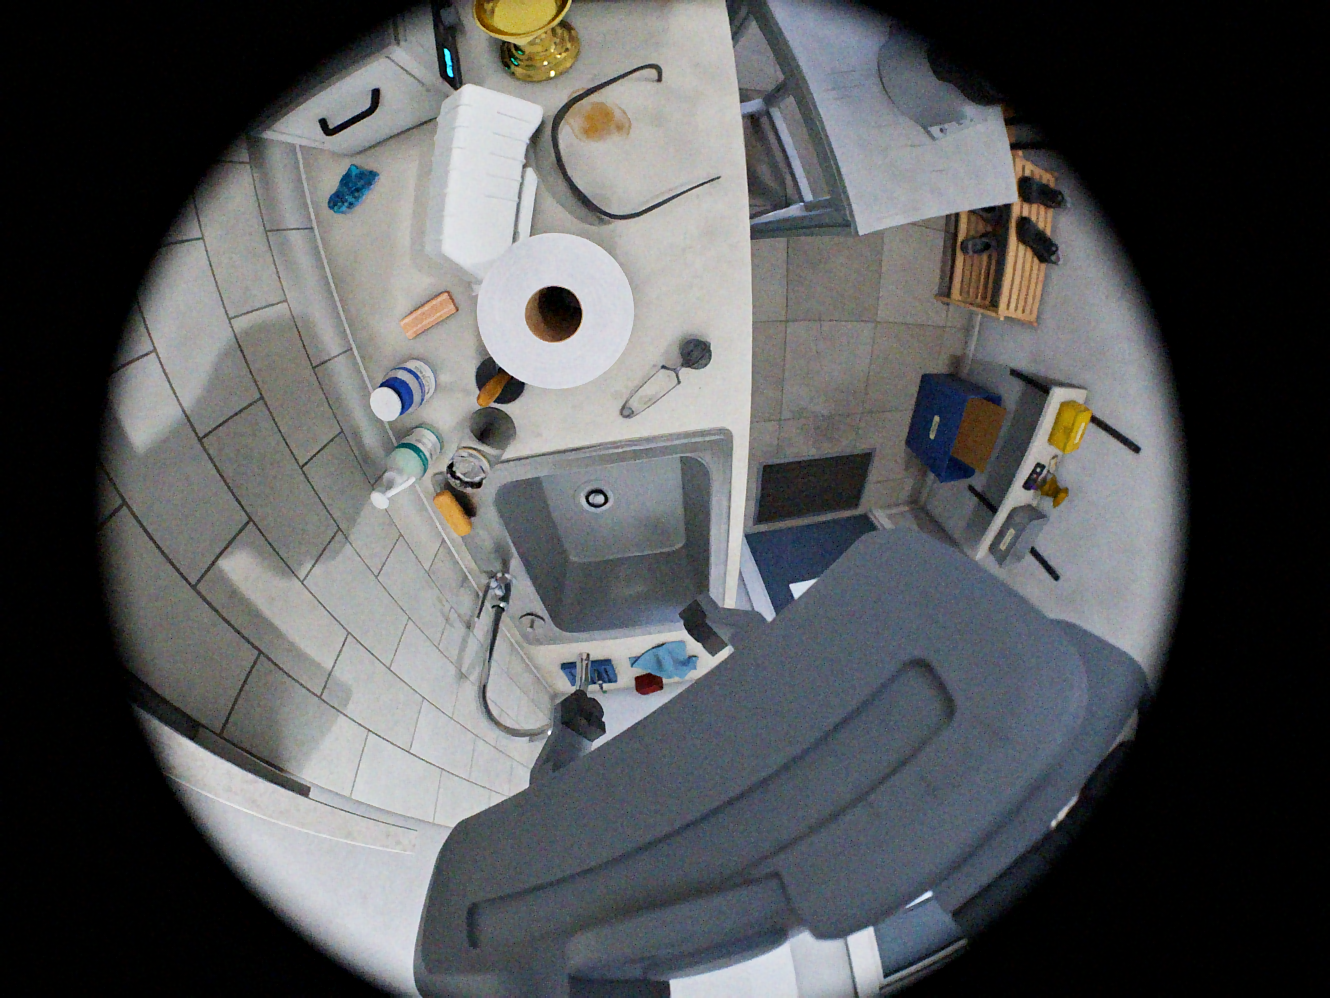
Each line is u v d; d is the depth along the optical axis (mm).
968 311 1206
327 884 184
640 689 1047
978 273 991
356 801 290
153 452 138
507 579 736
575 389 517
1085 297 600
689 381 522
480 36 192
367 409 465
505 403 442
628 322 258
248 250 208
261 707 213
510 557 717
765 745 64
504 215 307
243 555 236
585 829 71
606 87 263
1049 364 863
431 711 505
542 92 259
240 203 174
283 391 299
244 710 192
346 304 385
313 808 120
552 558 941
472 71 224
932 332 1287
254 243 213
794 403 1510
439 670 562
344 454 412
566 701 140
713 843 54
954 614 55
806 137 824
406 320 412
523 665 956
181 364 159
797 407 1522
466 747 573
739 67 667
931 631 57
